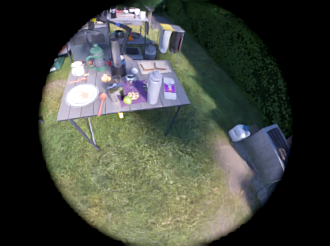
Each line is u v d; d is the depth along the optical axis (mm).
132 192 1047
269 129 1334
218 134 1619
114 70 807
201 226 978
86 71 833
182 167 1268
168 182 1159
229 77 2525
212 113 1824
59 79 1610
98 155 1164
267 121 1857
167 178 1176
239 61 2114
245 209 1102
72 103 640
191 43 3256
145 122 1495
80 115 628
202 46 3197
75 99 673
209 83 2271
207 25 2658
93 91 724
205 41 2952
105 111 677
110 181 1047
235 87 2369
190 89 2043
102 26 1412
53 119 1237
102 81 803
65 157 1055
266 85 1750
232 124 1769
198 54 2943
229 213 1077
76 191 931
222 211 1081
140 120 1493
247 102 2095
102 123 1369
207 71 2511
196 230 951
